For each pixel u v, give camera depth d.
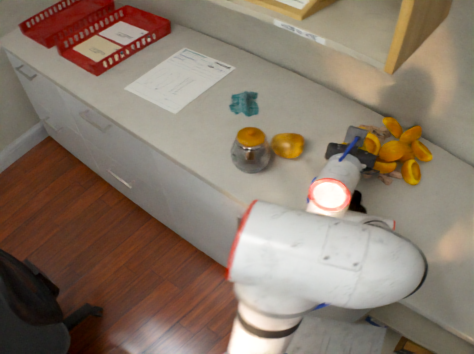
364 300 0.441
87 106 1.364
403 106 1.146
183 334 1.621
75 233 1.921
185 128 1.187
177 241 1.895
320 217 0.485
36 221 1.960
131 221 1.962
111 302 1.708
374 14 0.778
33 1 1.671
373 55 0.689
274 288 0.467
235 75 1.321
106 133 1.436
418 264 0.459
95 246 1.879
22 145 2.182
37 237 1.904
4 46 1.518
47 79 1.466
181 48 1.419
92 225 1.948
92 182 2.103
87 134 1.620
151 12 1.603
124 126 1.200
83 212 1.993
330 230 0.462
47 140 2.289
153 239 1.902
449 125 1.071
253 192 1.053
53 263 1.820
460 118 1.025
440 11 0.729
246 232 0.463
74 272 1.794
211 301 1.715
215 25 1.423
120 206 2.013
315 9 0.765
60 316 1.086
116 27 1.517
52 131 2.068
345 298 0.446
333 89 1.294
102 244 1.886
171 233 1.921
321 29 0.737
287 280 0.454
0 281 0.728
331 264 0.441
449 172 1.075
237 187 1.063
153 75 1.332
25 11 1.674
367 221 0.789
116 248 1.874
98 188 2.079
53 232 1.923
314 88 1.280
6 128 2.033
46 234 1.915
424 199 1.025
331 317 1.350
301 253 0.448
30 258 1.832
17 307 0.775
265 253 0.454
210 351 1.573
